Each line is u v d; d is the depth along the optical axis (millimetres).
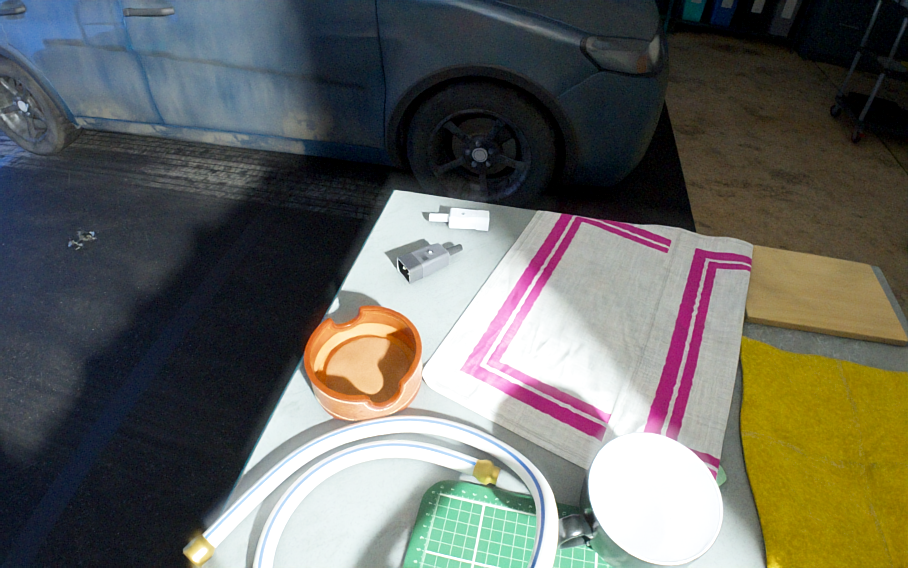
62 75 2076
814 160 2616
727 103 3102
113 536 1157
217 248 1972
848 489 426
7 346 1575
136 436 1367
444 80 1882
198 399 1468
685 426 482
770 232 2126
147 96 2062
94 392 1465
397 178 2361
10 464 1266
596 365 535
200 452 1344
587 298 608
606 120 1757
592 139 1816
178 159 2466
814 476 436
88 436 1355
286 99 1945
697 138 2732
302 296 1790
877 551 377
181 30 1801
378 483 439
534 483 389
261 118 2027
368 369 510
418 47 1685
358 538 403
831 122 2995
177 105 2063
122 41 1882
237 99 1986
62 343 1598
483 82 1748
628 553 327
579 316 586
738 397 509
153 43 1860
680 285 627
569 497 433
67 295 1762
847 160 2639
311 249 1977
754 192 2354
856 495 421
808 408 492
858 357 545
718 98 3152
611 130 1783
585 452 463
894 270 1960
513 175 2014
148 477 1280
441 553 394
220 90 1974
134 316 1699
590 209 2208
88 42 1918
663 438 391
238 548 392
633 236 699
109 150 2540
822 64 3818
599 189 2325
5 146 2604
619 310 595
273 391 1499
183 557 1136
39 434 1346
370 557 393
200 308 1736
